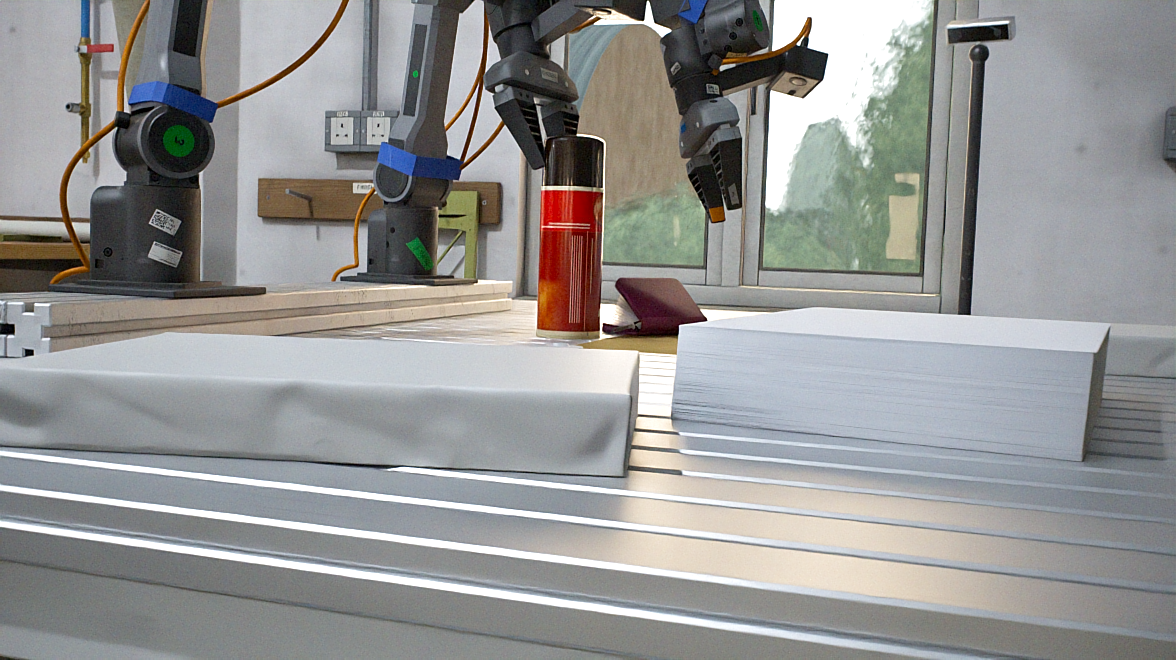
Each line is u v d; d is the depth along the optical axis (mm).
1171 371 959
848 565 350
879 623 318
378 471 467
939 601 317
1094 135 2122
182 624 402
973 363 566
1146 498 466
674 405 634
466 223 2478
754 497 442
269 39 2657
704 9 1198
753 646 326
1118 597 327
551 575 350
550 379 511
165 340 633
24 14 2873
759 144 2373
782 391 608
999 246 2184
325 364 541
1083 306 2143
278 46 2651
